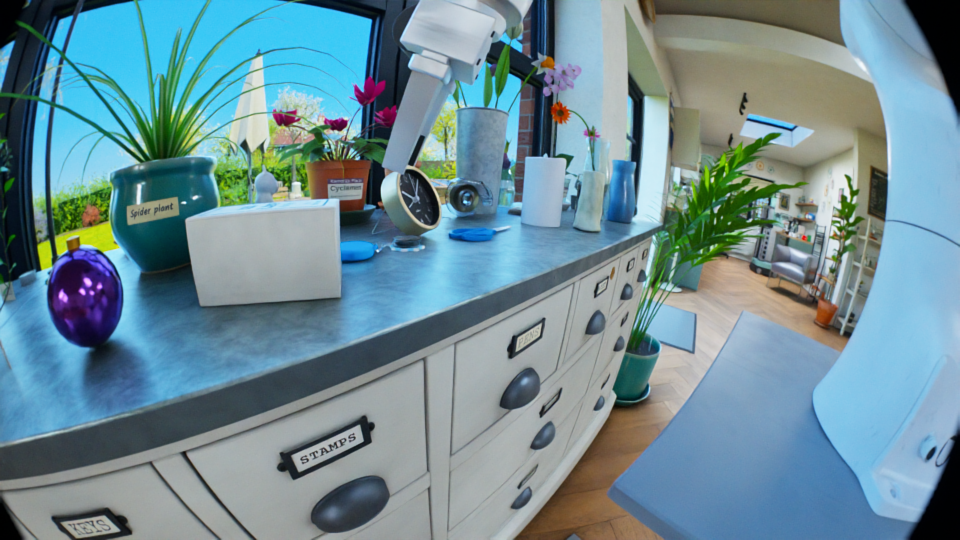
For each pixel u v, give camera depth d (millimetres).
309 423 161
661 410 1196
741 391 138
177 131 210
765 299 2754
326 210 169
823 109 1401
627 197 722
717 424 116
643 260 874
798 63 918
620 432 1094
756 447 92
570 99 1105
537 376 373
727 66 1864
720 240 872
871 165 1080
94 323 72
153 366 88
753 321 240
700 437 110
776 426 100
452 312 192
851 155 1641
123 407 59
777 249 3071
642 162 2741
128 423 58
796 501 50
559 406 559
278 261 166
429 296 203
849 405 64
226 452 119
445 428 273
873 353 56
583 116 1089
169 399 76
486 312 220
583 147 1126
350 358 142
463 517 389
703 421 121
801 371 141
